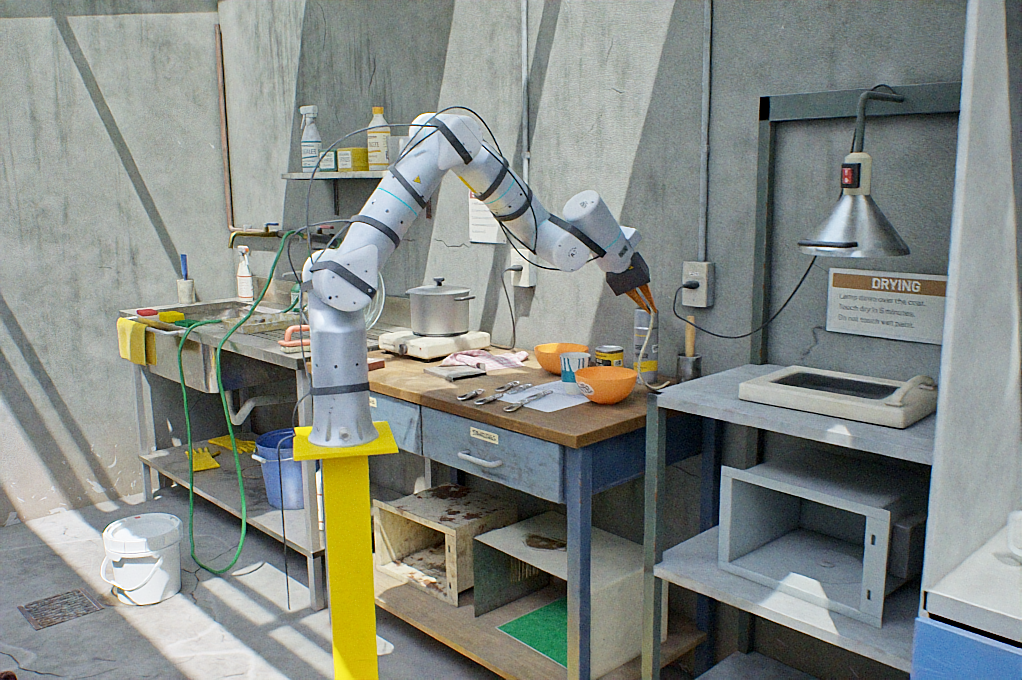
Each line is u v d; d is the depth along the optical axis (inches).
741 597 72.62
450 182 119.59
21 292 143.57
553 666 89.31
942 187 73.74
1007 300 50.97
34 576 127.54
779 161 84.24
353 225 73.42
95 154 148.83
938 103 71.69
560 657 90.81
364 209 73.59
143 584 116.09
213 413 169.90
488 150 77.50
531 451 80.09
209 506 154.87
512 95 108.84
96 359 153.32
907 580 73.32
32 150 141.97
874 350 80.01
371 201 73.50
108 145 150.11
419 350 105.32
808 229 83.05
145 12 151.43
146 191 155.62
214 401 169.73
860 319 80.06
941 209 74.04
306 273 76.09
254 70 153.47
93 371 153.22
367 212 73.11
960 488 49.39
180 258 161.48
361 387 76.63
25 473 147.49
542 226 84.24
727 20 86.11
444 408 87.95
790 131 82.98
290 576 127.18
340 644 80.45
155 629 112.22
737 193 88.02
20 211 141.91
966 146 43.67
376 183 131.89
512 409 83.07
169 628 112.47
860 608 68.11
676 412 85.19
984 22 43.26
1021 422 56.04
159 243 158.43
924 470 78.15
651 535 78.64
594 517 108.63
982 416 50.46
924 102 72.48
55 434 150.10
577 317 106.09
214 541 139.76
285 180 150.87
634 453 84.62
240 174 162.24
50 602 119.25
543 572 106.10
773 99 82.26
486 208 114.84
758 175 84.50
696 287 90.74
